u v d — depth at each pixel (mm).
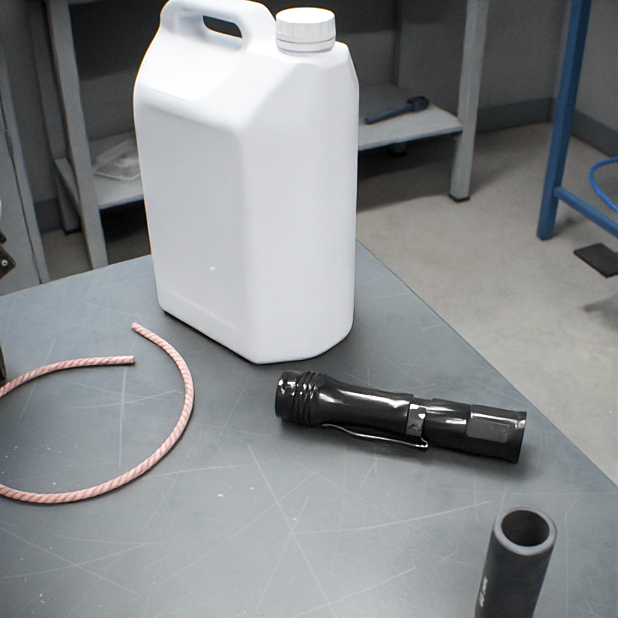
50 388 455
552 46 2779
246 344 465
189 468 414
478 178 2583
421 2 2419
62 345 485
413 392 464
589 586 367
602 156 2774
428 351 493
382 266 562
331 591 361
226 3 393
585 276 2170
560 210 2447
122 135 2175
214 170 405
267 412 447
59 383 459
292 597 358
